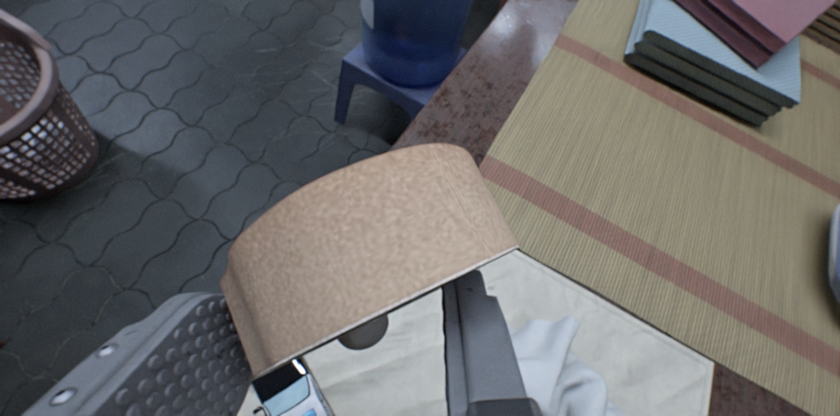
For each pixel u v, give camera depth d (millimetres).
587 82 551
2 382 749
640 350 394
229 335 102
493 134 479
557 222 436
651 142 525
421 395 333
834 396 415
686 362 399
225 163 1041
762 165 553
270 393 287
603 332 394
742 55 541
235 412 101
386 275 57
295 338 61
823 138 612
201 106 1100
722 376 402
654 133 534
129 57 1120
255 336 74
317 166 1095
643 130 532
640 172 497
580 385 320
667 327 411
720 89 561
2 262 835
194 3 1258
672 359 397
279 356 64
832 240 464
